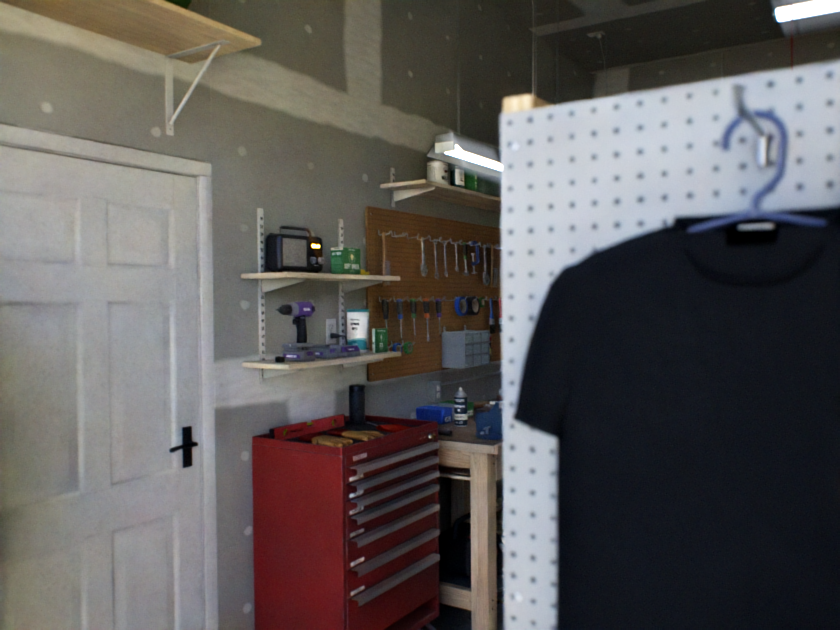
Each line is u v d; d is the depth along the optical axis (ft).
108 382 8.136
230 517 9.553
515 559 2.884
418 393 13.309
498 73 15.979
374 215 12.049
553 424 2.553
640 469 2.387
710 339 2.260
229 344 9.541
